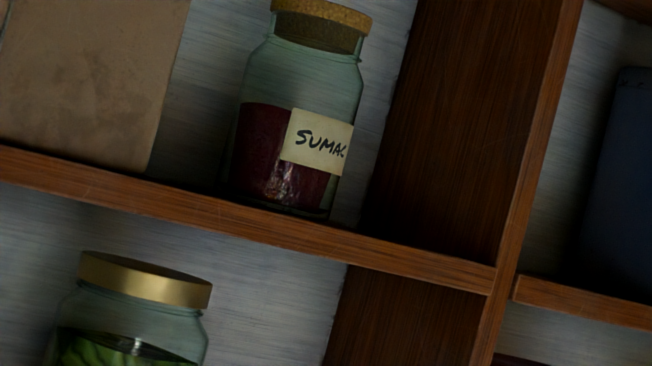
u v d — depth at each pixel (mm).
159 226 982
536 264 1196
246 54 1002
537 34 966
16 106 748
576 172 1208
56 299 944
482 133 990
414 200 1034
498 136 976
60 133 767
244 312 1033
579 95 1196
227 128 1002
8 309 925
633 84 1148
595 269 1140
